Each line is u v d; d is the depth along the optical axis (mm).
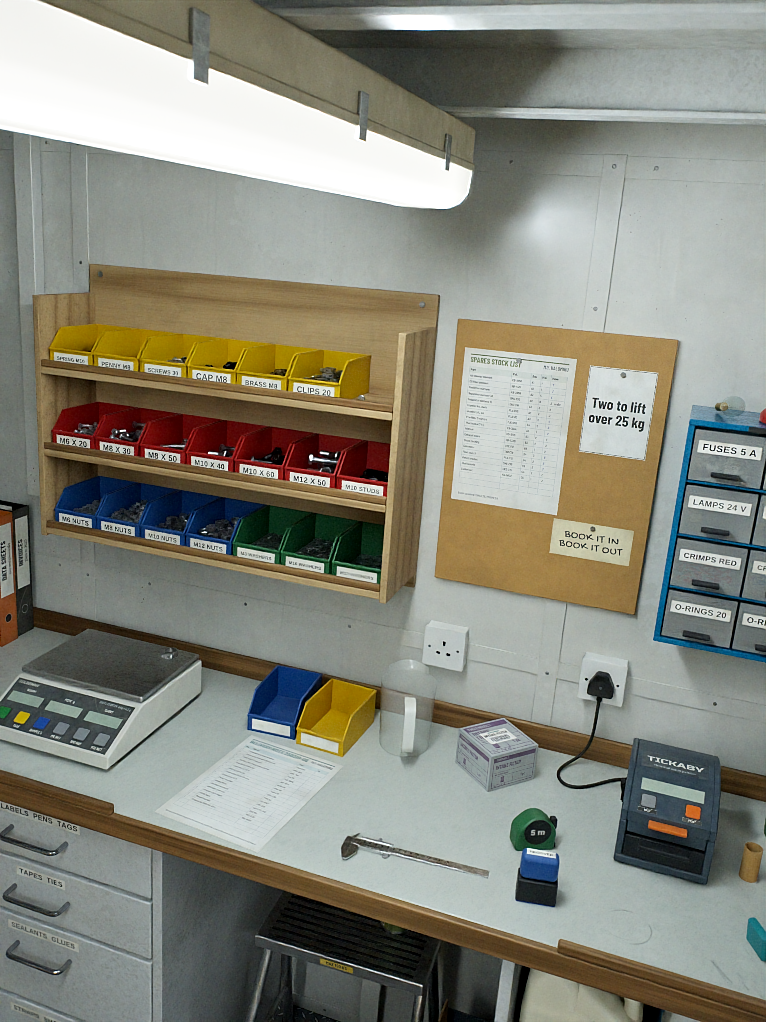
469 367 1718
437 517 1827
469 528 1797
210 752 1751
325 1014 2242
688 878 1477
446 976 2094
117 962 1669
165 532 1847
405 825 1574
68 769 1664
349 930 1890
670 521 1674
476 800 1660
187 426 1946
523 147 1603
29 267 1942
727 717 1727
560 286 1639
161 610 2115
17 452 2144
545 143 1589
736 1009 1236
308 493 1691
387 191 1111
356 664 1973
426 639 1861
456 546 1815
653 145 1532
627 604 1727
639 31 1042
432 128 1154
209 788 1636
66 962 1703
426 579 1868
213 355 1816
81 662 1847
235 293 1839
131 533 1876
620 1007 1465
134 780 1645
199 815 1559
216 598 2051
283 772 1701
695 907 1425
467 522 1795
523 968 1550
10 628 2135
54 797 1573
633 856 1500
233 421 1906
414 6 711
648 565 1707
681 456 1639
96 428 1857
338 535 1763
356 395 1731
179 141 676
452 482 1785
